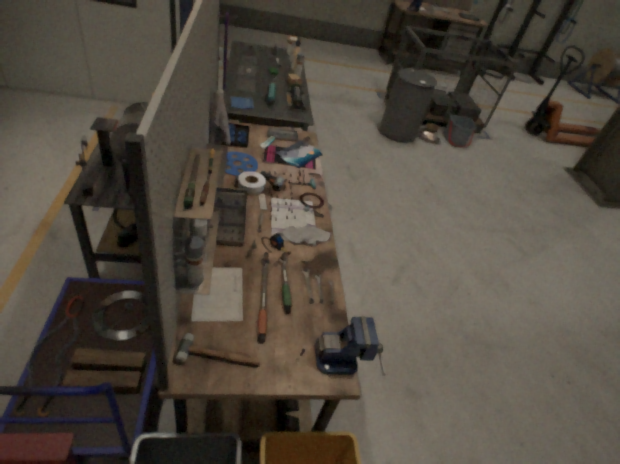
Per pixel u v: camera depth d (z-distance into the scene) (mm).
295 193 2436
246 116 3008
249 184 2332
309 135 2975
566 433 2550
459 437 2408
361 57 7003
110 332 2244
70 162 3602
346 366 1632
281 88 3432
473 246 3752
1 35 3960
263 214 2245
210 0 1862
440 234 3795
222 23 6975
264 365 1592
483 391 2662
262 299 1795
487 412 2558
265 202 2314
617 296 3599
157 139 953
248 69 3589
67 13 3874
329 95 5622
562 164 5345
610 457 2485
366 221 3740
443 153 4977
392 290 3171
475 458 2334
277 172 2561
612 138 4842
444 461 2291
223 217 2163
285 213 2278
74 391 1272
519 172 4969
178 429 1751
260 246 2061
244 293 1829
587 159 5103
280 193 2410
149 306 1125
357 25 7163
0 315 2452
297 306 1828
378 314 2973
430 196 4232
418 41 4886
